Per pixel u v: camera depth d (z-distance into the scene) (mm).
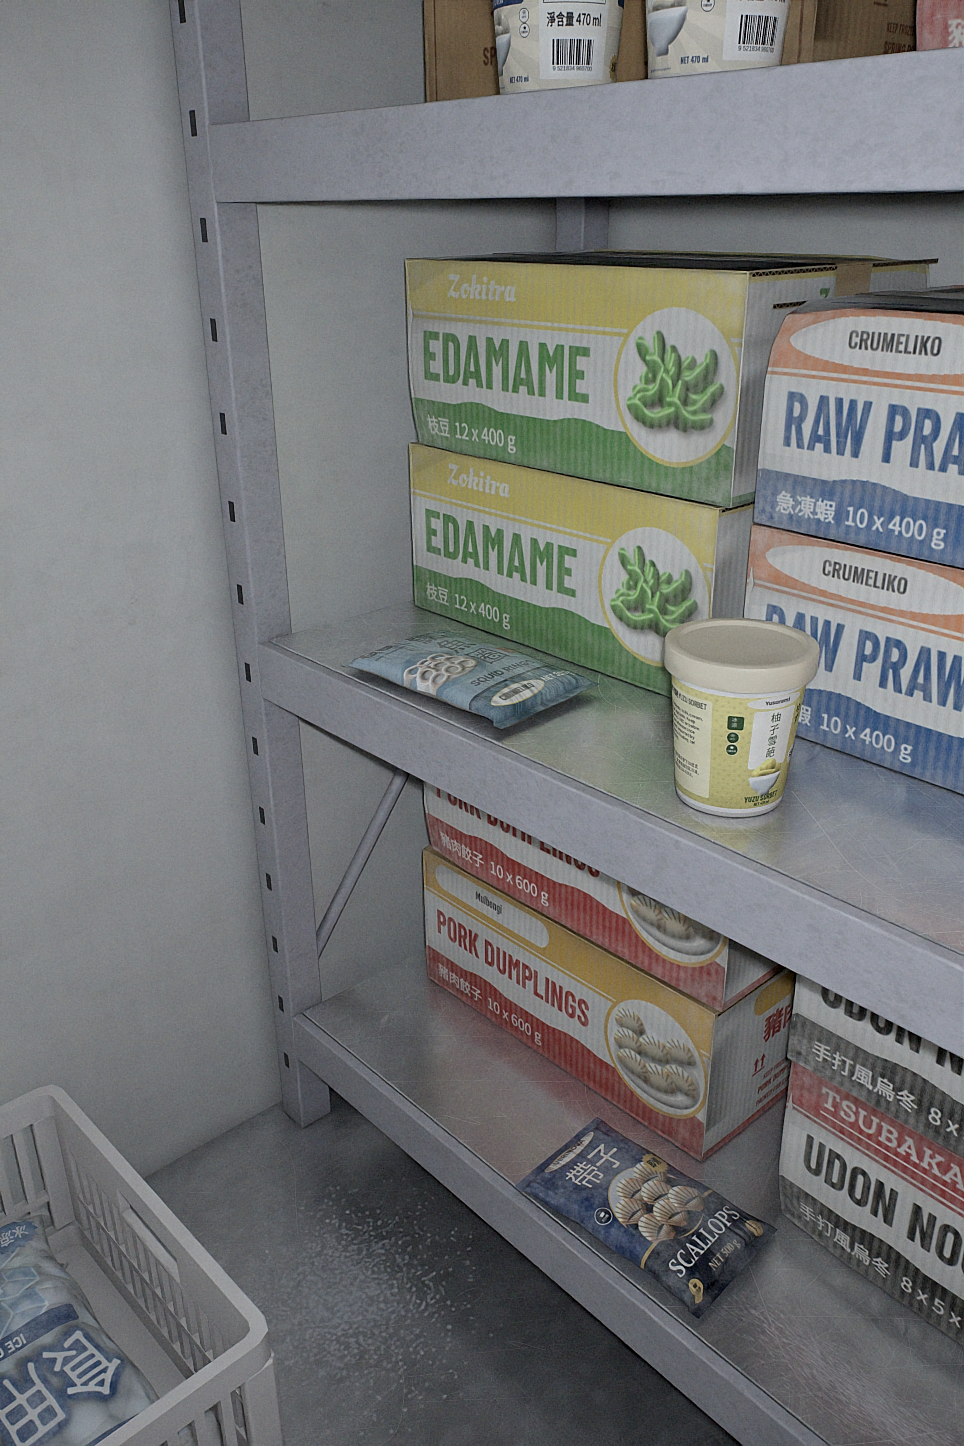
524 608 1030
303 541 1128
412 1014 1232
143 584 1027
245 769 1163
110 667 1030
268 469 1014
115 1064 1163
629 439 888
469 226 1149
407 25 1038
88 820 1060
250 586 1039
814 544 805
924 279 935
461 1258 1134
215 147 888
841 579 796
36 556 955
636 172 612
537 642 1031
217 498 1051
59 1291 942
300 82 986
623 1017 1059
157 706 1073
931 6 624
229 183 888
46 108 860
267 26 953
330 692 988
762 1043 1048
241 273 943
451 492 1061
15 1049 1080
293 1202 1200
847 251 1024
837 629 809
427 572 1122
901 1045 832
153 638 1050
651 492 897
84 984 1110
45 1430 839
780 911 683
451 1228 1167
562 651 1011
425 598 1137
